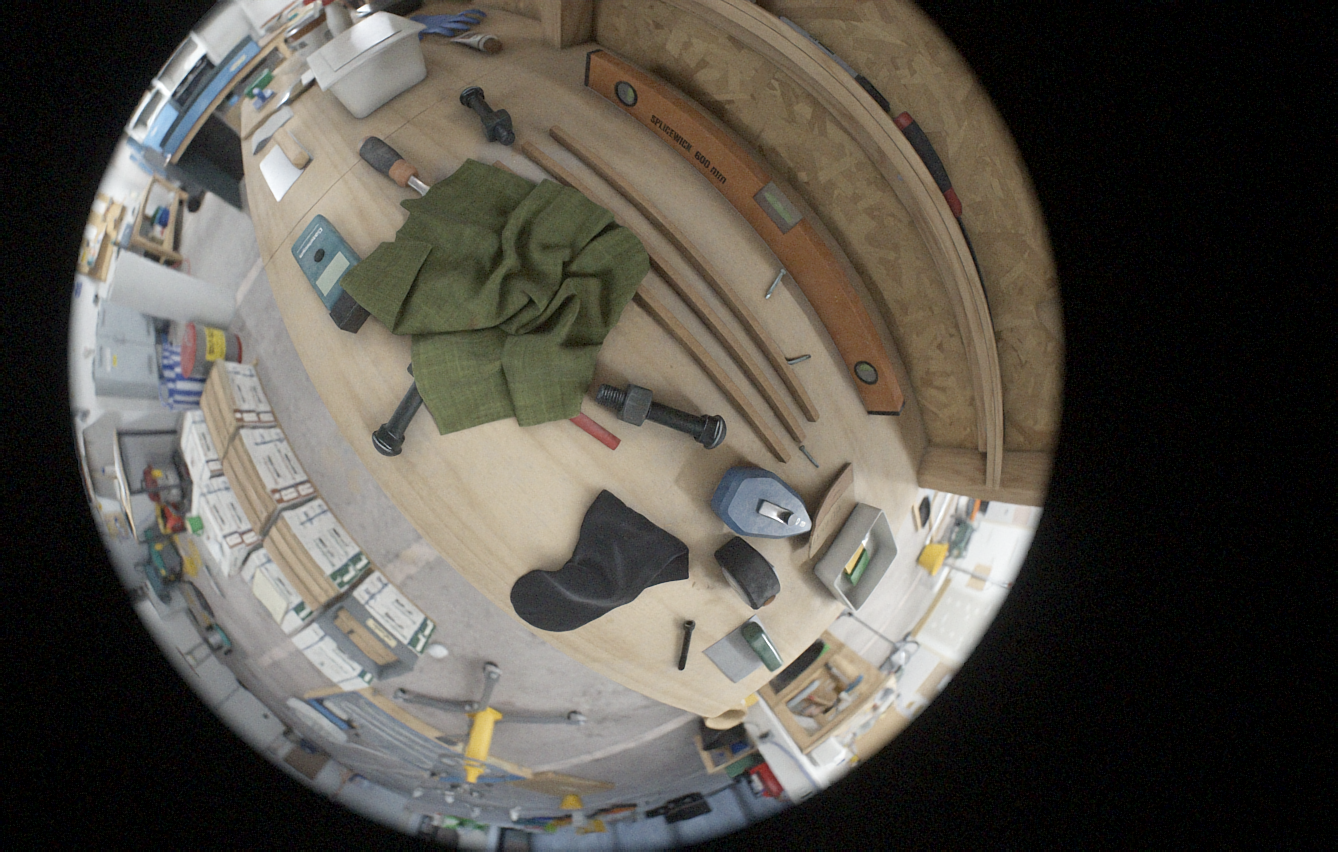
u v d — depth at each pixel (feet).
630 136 1.027
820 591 0.860
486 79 1.058
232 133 2.722
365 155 0.924
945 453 0.757
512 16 1.139
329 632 2.209
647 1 0.690
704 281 0.973
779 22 0.337
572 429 0.923
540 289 0.855
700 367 0.946
